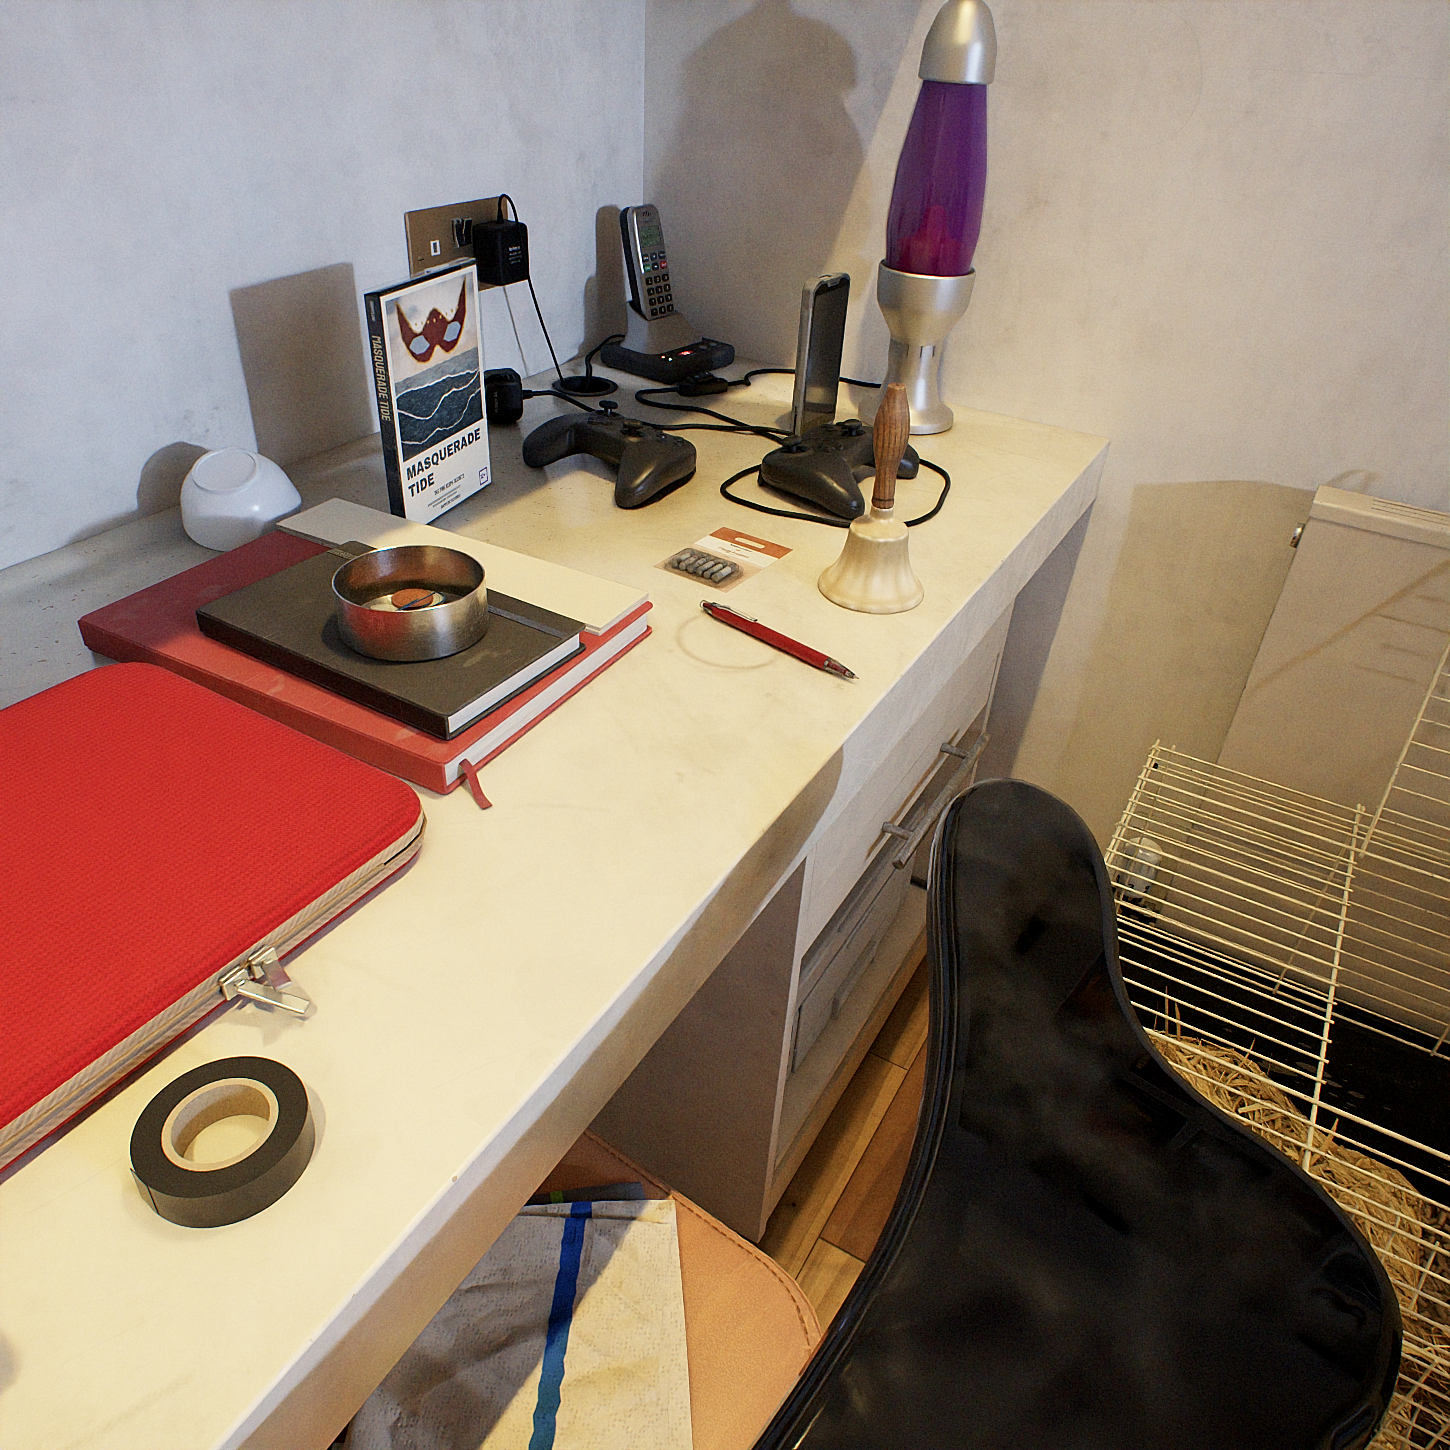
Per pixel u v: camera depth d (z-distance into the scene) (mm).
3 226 733
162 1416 348
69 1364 359
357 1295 386
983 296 1187
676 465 976
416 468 868
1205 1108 445
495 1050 473
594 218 1265
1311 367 1064
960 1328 362
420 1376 577
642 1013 535
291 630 675
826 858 921
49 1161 418
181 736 593
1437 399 1025
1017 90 1079
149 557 832
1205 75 999
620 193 1292
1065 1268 383
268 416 964
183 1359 362
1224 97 999
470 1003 493
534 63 1105
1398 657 1077
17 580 791
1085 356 1163
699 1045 1060
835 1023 1297
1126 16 1008
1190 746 1309
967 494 1030
